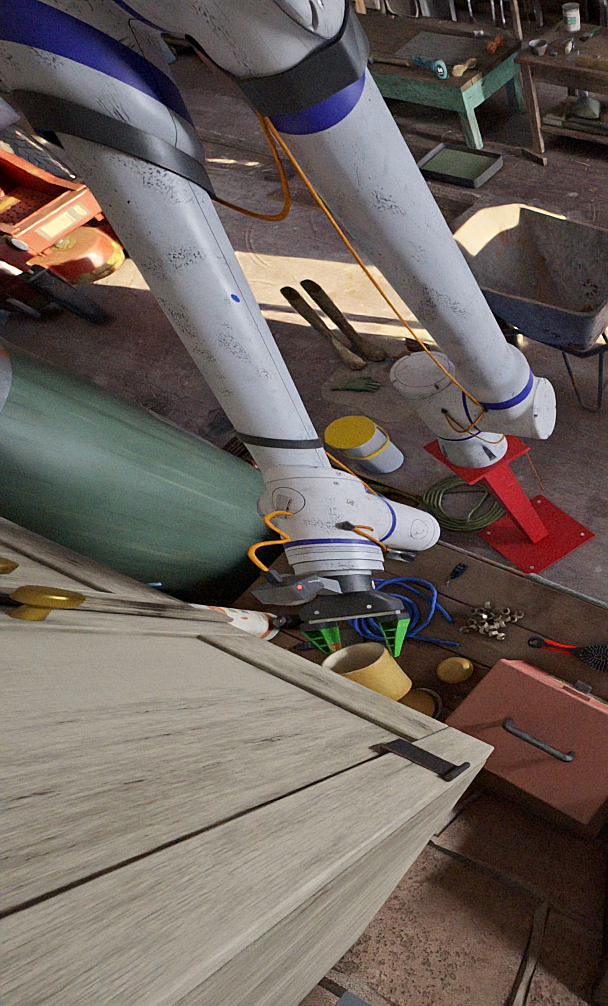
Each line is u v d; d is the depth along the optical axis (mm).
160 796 167
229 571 861
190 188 314
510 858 531
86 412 581
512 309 1484
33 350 2245
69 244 2209
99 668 244
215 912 126
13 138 2122
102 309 2224
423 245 409
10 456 511
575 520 1785
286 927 150
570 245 1562
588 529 1783
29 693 197
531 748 577
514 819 634
